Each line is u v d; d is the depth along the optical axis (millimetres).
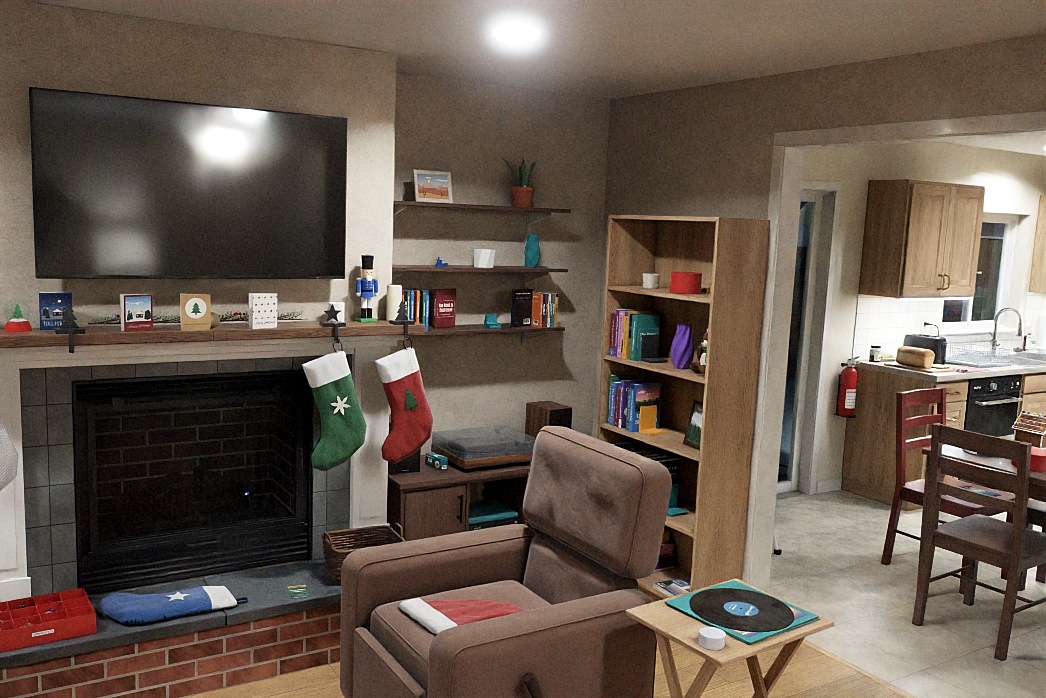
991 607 4428
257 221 3496
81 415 3346
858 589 4585
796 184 3950
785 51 3407
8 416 3170
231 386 3608
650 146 4635
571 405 5057
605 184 4965
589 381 5098
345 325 3597
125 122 3208
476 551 3296
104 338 3143
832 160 5869
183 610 3289
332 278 3687
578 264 4947
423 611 2941
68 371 3284
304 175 3566
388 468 4163
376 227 3832
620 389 4467
